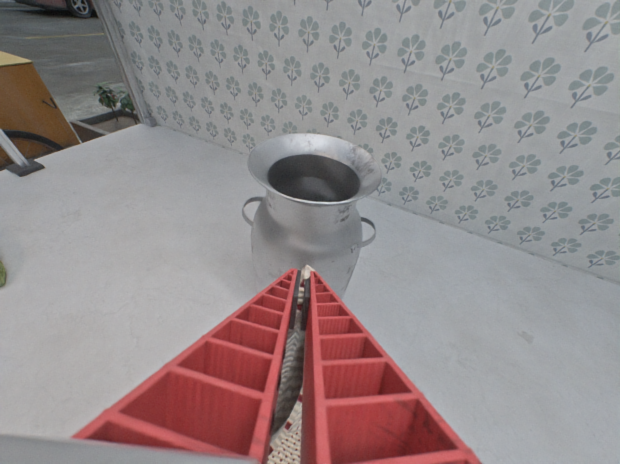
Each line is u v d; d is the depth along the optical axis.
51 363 0.364
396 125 0.588
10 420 0.315
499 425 0.366
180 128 0.914
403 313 0.482
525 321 0.498
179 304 0.449
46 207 0.586
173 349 0.394
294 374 0.128
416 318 0.478
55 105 1.389
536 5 0.390
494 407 0.382
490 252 0.633
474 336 0.463
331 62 0.564
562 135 0.472
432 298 0.514
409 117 0.565
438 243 0.637
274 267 0.300
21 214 0.563
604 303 0.552
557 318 0.511
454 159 0.580
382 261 0.573
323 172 0.343
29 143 1.374
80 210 0.591
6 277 0.451
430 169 0.618
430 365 0.417
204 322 0.430
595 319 0.519
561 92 0.437
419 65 0.499
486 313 0.502
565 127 0.463
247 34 0.604
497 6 0.407
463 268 0.584
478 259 0.611
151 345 0.395
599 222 0.534
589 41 0.389
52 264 0.480
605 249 0.562
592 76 0.410
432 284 0.541
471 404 0.382
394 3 0.458
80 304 0.430
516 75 0.448
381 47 0.507
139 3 0.675
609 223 0.527
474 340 0.458
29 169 0.664
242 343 0.058
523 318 0.502
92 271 0.478
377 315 0.474
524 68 0.438
